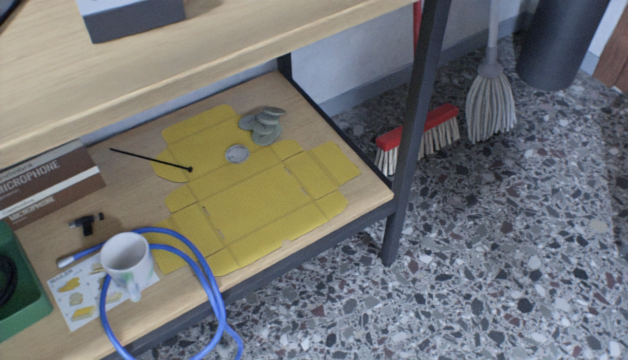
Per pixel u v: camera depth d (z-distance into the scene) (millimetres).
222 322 1037
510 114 1670
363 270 1405
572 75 1786
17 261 1079
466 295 1358
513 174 1602
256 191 1185
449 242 1456
